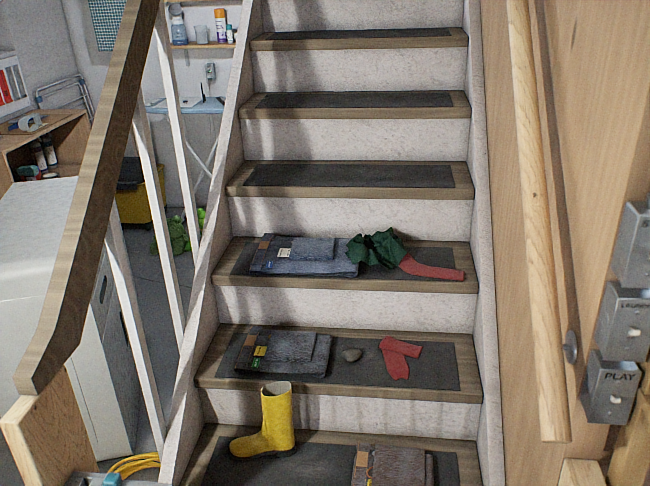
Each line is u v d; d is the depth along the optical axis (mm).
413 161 2012
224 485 1507
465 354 1655
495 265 1600
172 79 1509
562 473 941
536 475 1102
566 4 980
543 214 913
